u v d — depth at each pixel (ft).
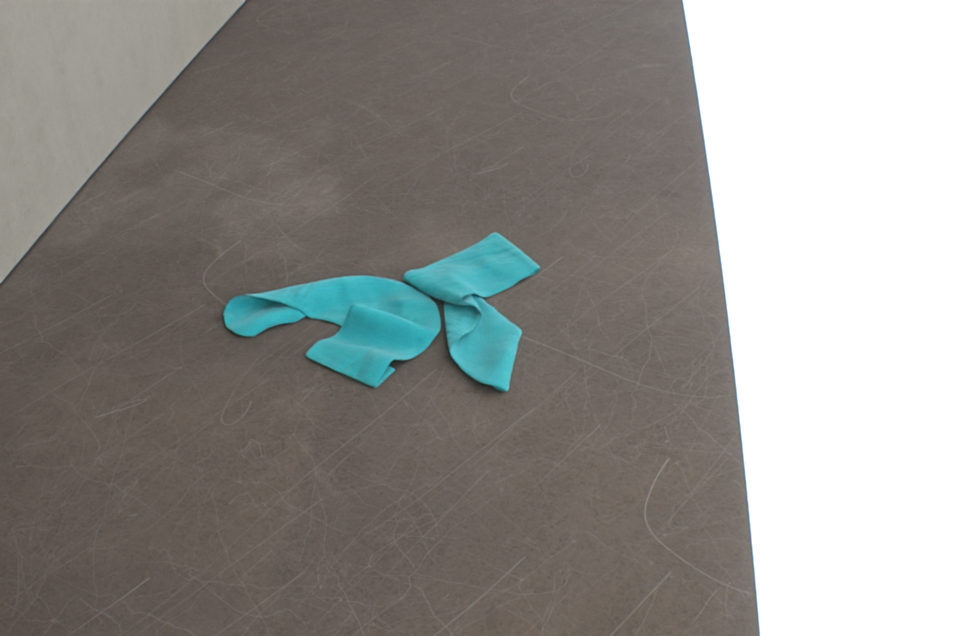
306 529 2.899
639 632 2.561
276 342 3.621
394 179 4.550
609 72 5.439
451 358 3.515
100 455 3.167
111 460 3.147
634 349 3.517
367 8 6.383
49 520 2.939
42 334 3.701
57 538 2.880
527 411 3.281
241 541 2.866
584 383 3.382
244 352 3.579
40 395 3.414
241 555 2.823
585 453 3.114
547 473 3.051
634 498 2.950
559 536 2.845
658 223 4.177
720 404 3.266
